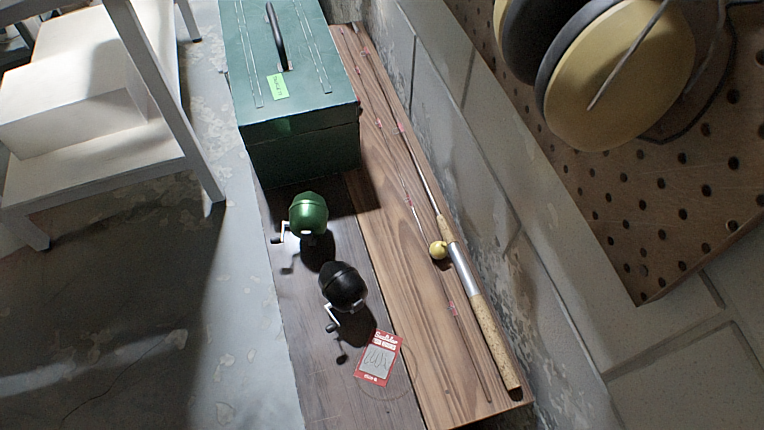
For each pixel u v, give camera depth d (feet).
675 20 0.618
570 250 1.467
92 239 4.034
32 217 4.151
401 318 2.236
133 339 3.575
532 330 1.929
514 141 1.641
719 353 0.940
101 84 3.356
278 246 2.432
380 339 2.180
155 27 4.408
